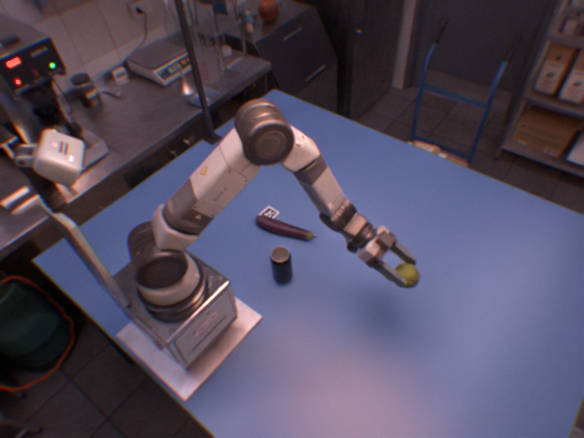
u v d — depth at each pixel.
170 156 2.021
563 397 1.070
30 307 1.875
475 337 1.186
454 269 1.336
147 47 2.279
